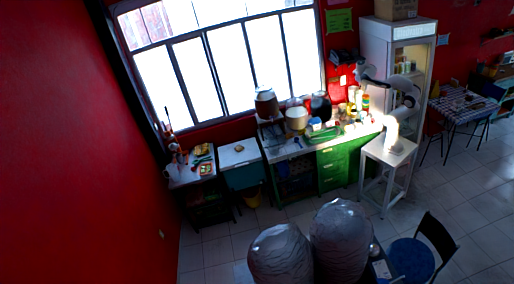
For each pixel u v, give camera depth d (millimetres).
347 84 2850
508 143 2950
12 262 851
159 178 2690
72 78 1479
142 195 2199
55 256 1044
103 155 1719
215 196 2651
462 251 2033
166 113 2466
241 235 2794
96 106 1738
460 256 2003
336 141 2530
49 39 1295
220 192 2776
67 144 1336
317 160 2653
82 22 1664
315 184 3065
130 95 2264
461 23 2661
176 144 2585
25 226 935
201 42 2321
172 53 2306
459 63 3012
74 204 1283
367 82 1920
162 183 2739
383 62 2226
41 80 1193
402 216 2533
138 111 2373
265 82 2719
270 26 2388
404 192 2613
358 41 2571
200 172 2489
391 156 2207
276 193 2797
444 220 2343
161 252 2243
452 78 3033
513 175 2537
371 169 2939
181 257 2670
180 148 2749
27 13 1165
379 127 2556
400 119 2009
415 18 2083
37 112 1133
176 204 2999
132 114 2358
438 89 2852
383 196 2809
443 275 1918
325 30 2437
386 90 2329
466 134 3283
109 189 1697
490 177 2596
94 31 1829
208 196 2619
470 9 2574
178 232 2813
